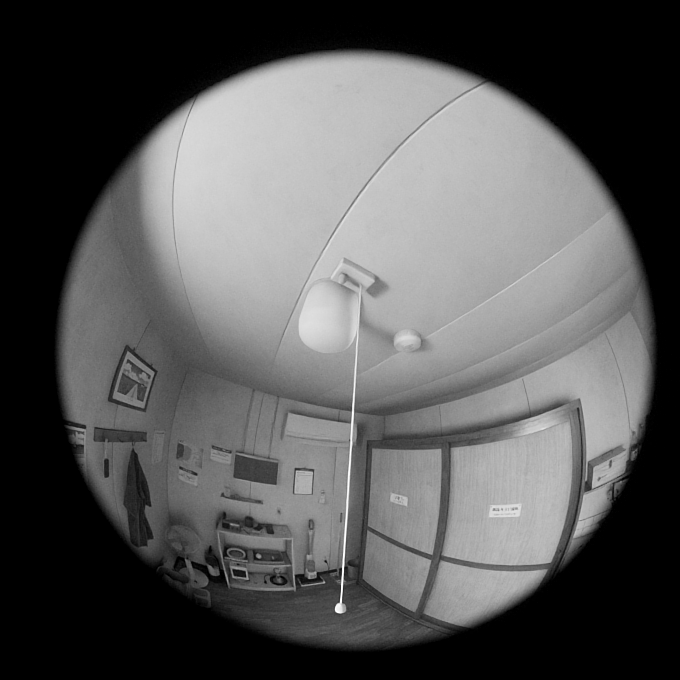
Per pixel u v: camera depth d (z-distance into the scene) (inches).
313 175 7.41
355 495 62.19
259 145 4.39
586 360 16.94
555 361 27.35
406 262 13.78
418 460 41.54
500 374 35.25
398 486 42.67
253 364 36.93
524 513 11.37
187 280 14.22
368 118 3.50
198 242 10.29
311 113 2.92
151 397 23.00
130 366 14.10
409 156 5.80
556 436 14.30
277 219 10.29
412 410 74.27
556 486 8.80
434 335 23.15
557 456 12.16
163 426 28.46
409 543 27.34
